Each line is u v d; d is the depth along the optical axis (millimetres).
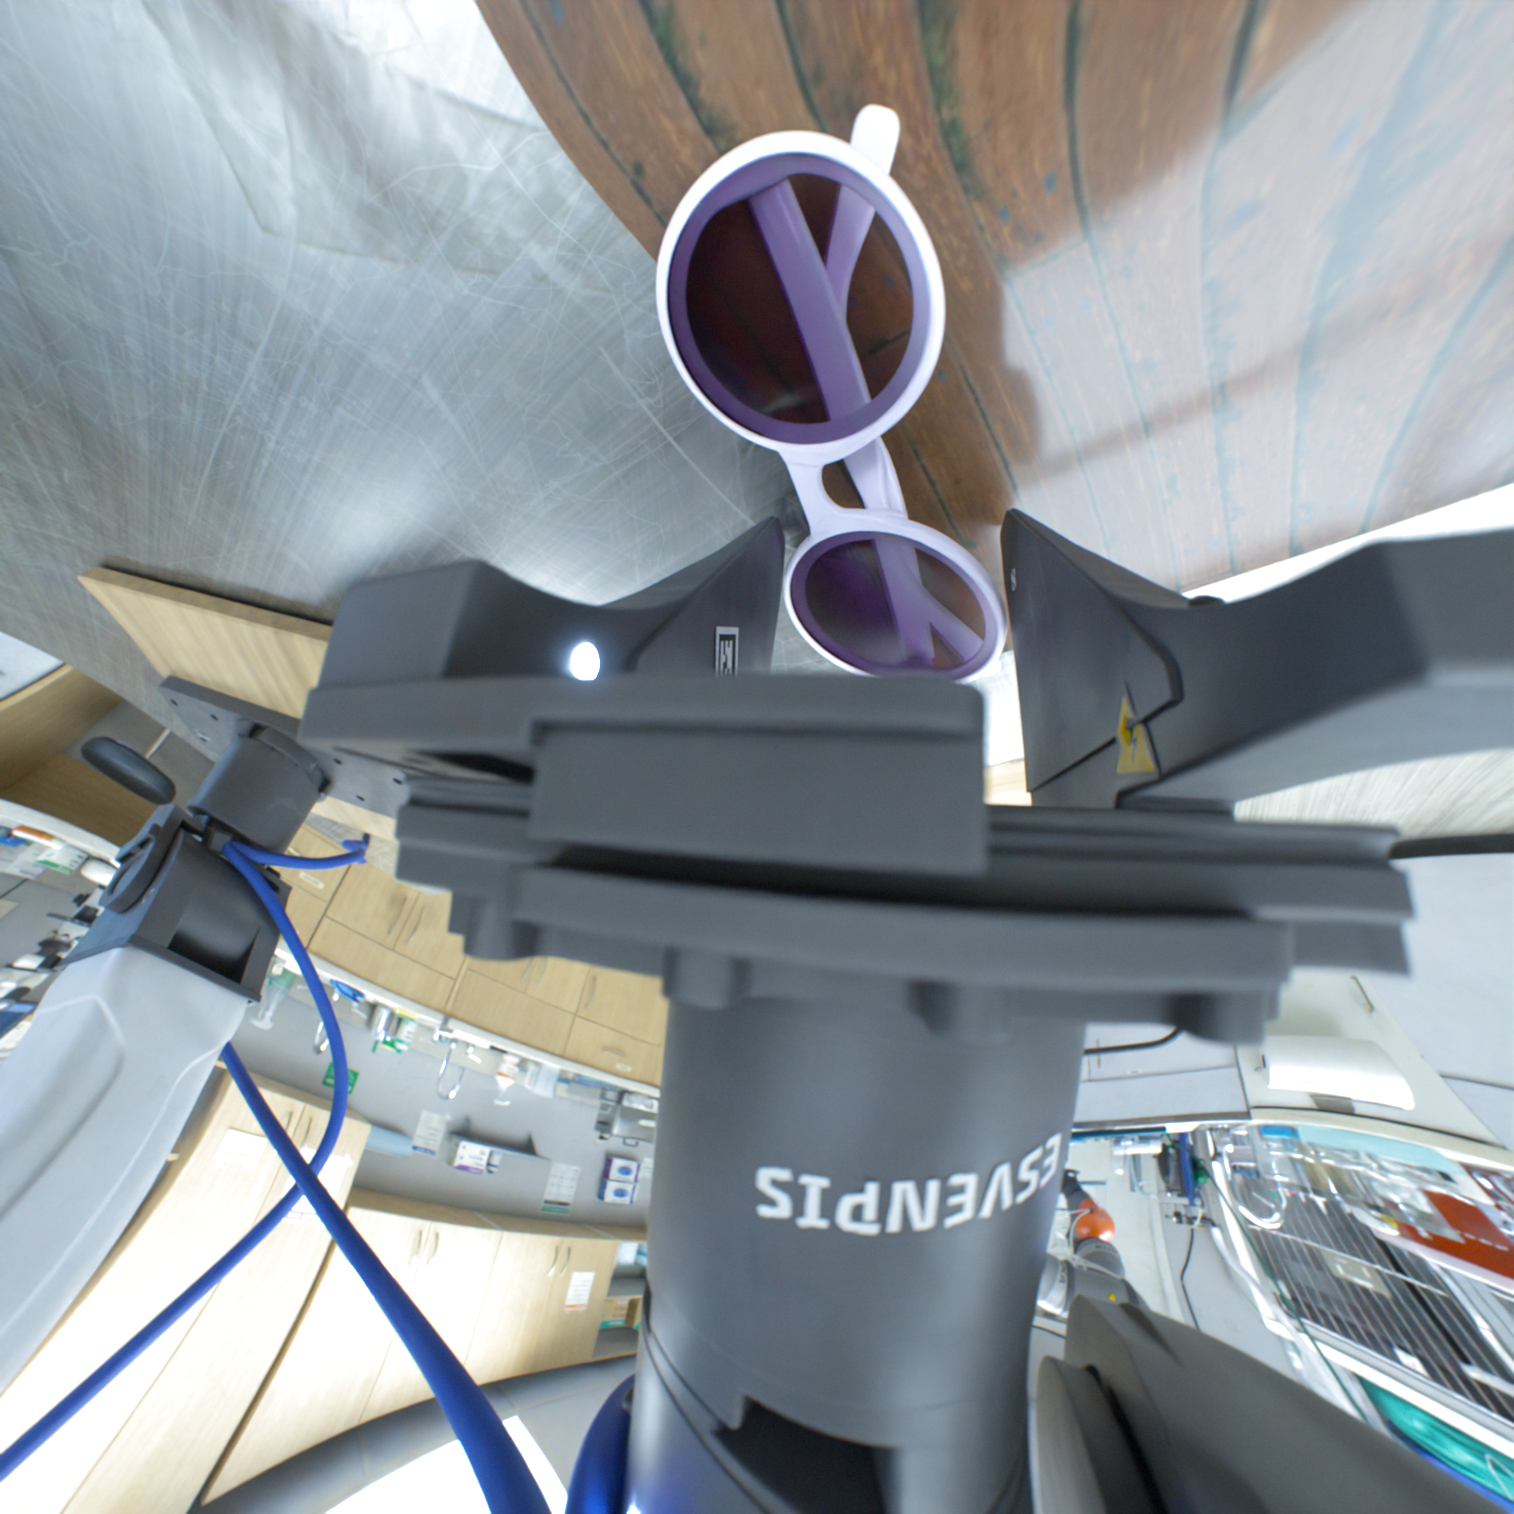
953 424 114
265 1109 167
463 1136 2333
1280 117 63
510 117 76
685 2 63
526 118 76
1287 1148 1187
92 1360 1109
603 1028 2540
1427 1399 1584
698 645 91
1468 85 61
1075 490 118
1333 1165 1131
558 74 70
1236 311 77
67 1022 144
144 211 95
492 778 58
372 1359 1467
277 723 253
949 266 86
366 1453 1413
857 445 103
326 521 167
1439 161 64
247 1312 1288
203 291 105
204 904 193
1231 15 59
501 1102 2398
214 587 203
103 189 94
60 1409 133
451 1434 1525
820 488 118
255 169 87
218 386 125
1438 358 77
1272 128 63
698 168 79
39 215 101
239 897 212
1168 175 67
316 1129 1621
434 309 108
